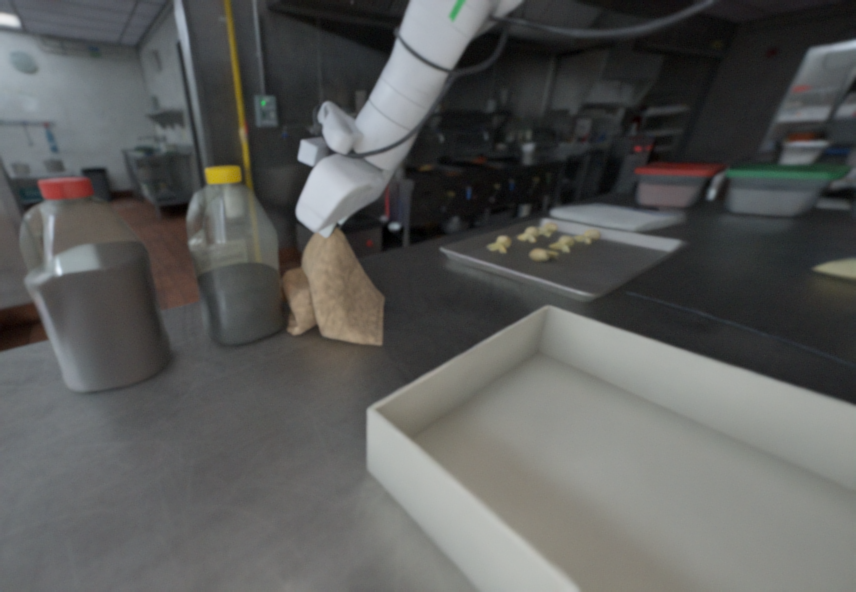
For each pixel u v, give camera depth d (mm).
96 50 6344
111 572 254
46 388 436
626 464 317
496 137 4672
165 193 5617
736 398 337
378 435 290
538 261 780
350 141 392
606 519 275
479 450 332
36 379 453
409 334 528
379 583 242
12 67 5916
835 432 301
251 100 2833
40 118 6254
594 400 389
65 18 5138
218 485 310
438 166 3498
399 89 380
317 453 338
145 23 5284
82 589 247
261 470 323
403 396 313
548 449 332
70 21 5265
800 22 7220
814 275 686
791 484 305
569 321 433
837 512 285
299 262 3500
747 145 7999
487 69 4189
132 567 256
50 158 6099
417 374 442
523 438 344
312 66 3022
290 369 458
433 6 326
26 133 6218
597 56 4555
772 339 499
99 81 6520
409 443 260
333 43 3061
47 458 343
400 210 2924
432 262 801
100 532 279
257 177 3056
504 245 850
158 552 264
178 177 6478
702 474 310
